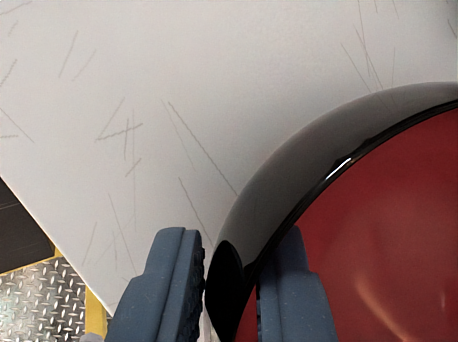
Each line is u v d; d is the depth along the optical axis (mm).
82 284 1247
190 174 143
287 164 93
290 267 88
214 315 95
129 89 129
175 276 89
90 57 124
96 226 140
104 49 124
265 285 84
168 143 138
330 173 81
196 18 128
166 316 78
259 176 100
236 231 95
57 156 130
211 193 148
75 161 132
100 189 137
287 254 93
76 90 125
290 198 84
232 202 151
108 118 130
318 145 90
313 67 143
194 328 94
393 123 82
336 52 144
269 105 143
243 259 87
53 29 119
